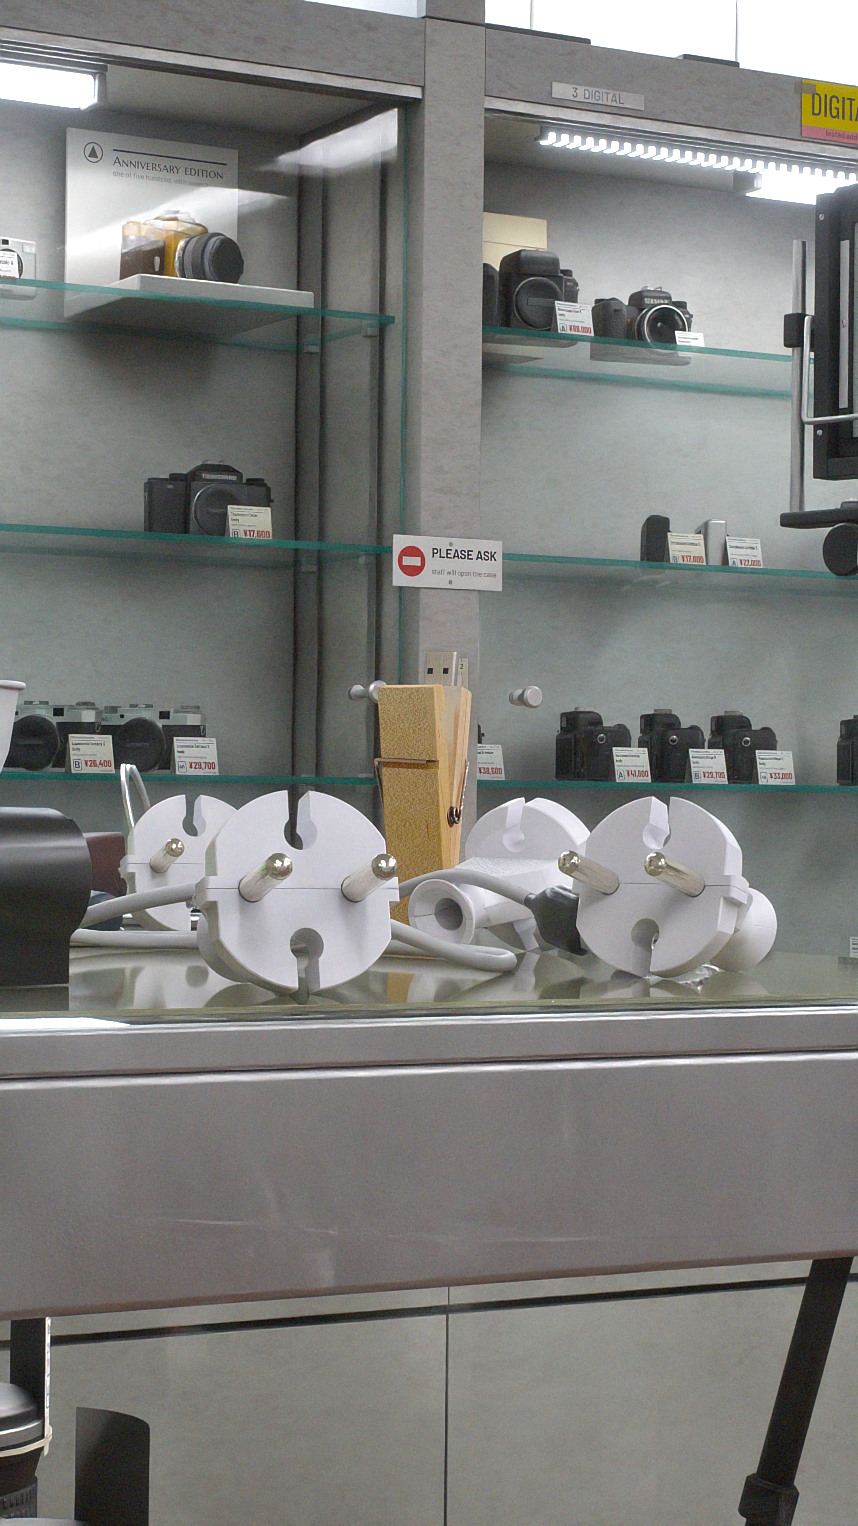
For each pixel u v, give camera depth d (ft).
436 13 10.794
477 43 10.874
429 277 10.769
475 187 10.864
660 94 11.253
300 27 10.536
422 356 10.753
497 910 2.291
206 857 1.787
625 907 2.005
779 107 11.513
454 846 2.609
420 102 10.796
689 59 11.590
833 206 8.151
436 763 2.577
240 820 1.777
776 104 11.506
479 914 2.275
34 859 1.814
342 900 1.784
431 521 10.762
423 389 10.752
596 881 1.989
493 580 10.873
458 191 10.830
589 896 2.021
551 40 11.028
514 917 2.301
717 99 11.376
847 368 8.124
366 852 1.797
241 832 1.776
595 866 1.984
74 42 10.143
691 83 11.320
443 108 10.804
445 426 10.793
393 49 10.713
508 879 2.295
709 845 1.987
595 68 11.117
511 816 2.355
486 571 10.859
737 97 11.420
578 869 1.965
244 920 1.763
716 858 1.982
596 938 2.010
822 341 8.145
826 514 8.113
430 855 2.587
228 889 1.764
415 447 10.780
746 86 11.440
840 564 7.765
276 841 1.781
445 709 2.625
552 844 2.327
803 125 11.558
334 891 1.784
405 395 10.853
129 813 2.751
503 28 11.194
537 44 10.999
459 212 10.831
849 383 8.124
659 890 1.996
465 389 10.835
